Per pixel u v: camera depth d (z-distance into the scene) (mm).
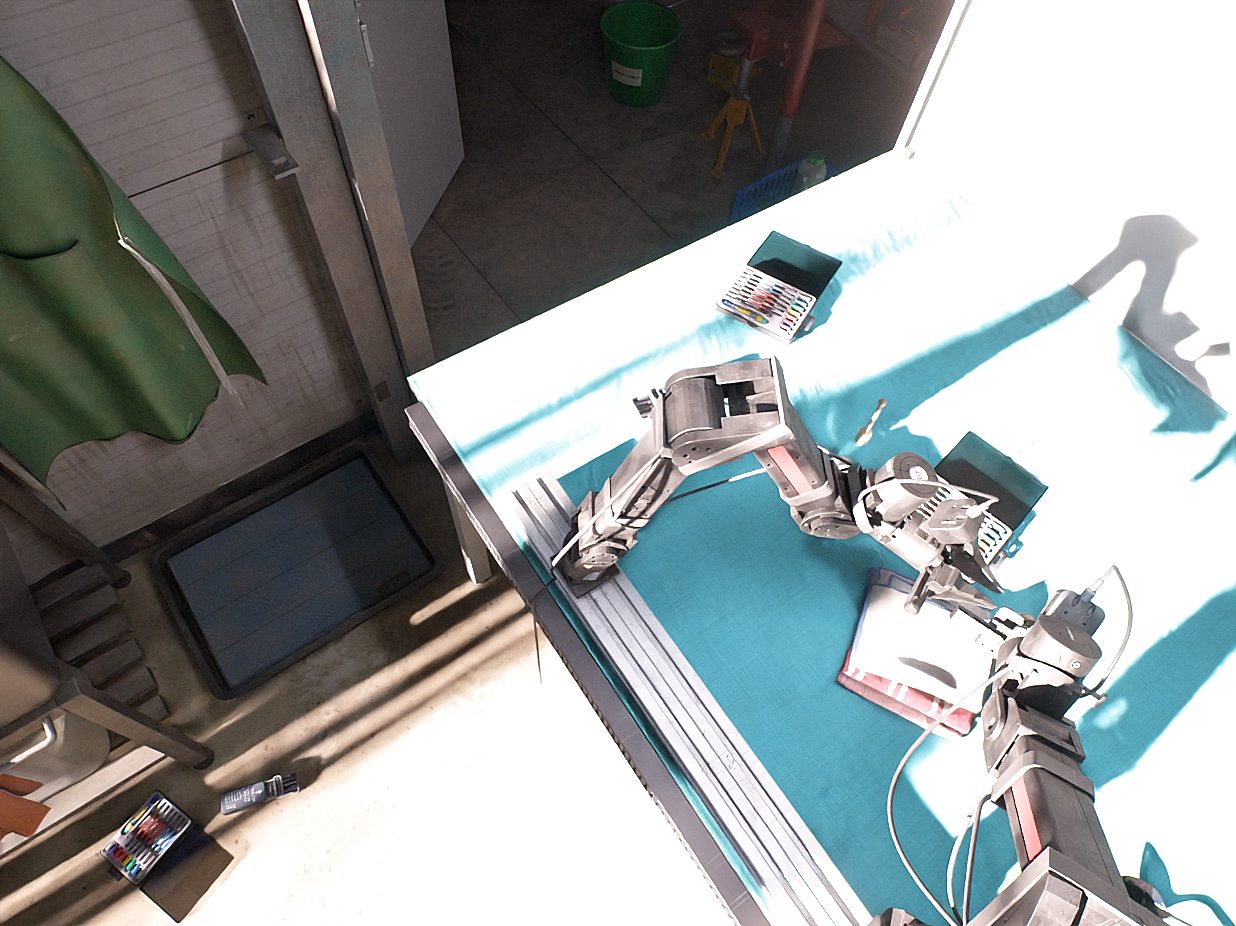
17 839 1525
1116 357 1386
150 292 1409
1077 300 1451
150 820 1653
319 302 1736
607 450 1239
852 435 1276
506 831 1691
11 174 1121
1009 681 797
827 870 917
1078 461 1271
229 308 1604
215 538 1963
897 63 2260
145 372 1464
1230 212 1195
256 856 1644
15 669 1155
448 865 1653
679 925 1618
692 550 1159
